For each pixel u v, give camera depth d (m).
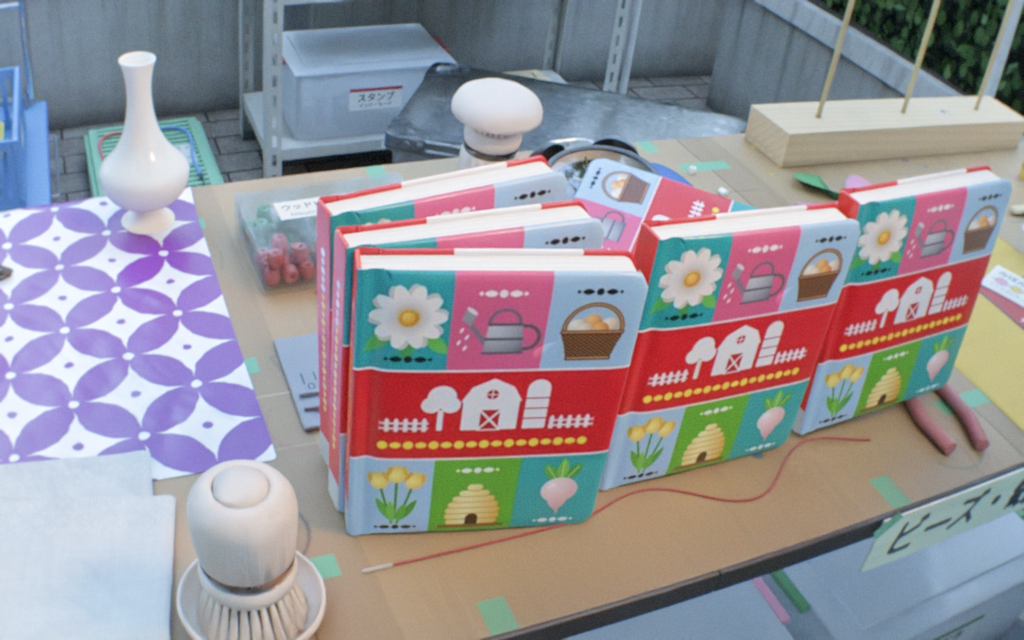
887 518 0.736
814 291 0.690
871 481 0.764
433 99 2.099
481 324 0.579
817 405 0.782
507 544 0.675
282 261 0.869
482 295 0.568
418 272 0.554
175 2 2.521
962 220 0.728
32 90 2.312
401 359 0.584
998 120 1.329
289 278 0.876
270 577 0.546
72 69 2.500
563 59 3.115
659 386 0.681
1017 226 1.164
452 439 0.626
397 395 0.599
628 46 2.874
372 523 0.659
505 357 0.596
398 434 0.616
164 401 0.745
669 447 0.723
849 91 2.551
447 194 0.625
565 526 0.694
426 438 0.622
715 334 0.672
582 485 0.673
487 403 0.614
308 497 0.687
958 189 0.711
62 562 0.603
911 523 0.755
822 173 1.204
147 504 0.655
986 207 0.733
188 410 0.741
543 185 0.659
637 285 0.586
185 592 0.590
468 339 0.584
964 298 0.785
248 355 0.803
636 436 0.703
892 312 0.751
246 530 0.519
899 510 0.741
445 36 2.908
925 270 0.741
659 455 0.723
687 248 0.619
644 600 0.653
